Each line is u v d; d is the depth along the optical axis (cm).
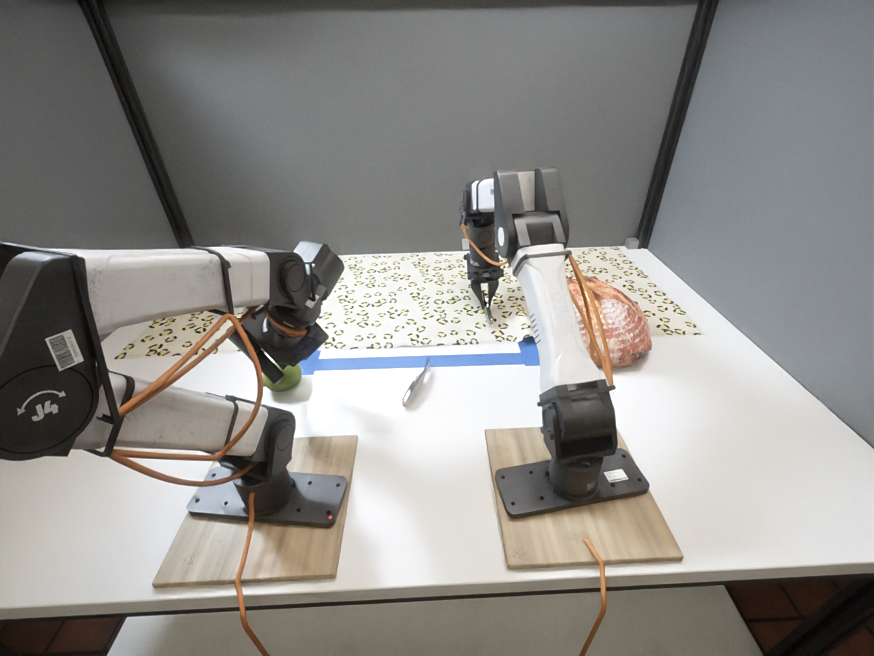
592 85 100.4
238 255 39.9
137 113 97.3
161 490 57.7
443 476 58.8
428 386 74.5
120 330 91.6
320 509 52.7
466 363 79.8
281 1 88.9
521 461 59.5
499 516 52.7
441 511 54.3
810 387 71.5
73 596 46.6
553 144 107.8
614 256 118.8
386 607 91.2
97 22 87.3
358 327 90.7
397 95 99.9
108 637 107.1
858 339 63.1
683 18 93.6
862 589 60.0
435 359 81.0
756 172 81.3
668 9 92.5
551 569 48.1
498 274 88.8
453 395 72.5
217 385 75.8
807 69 69.8
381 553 50.0
